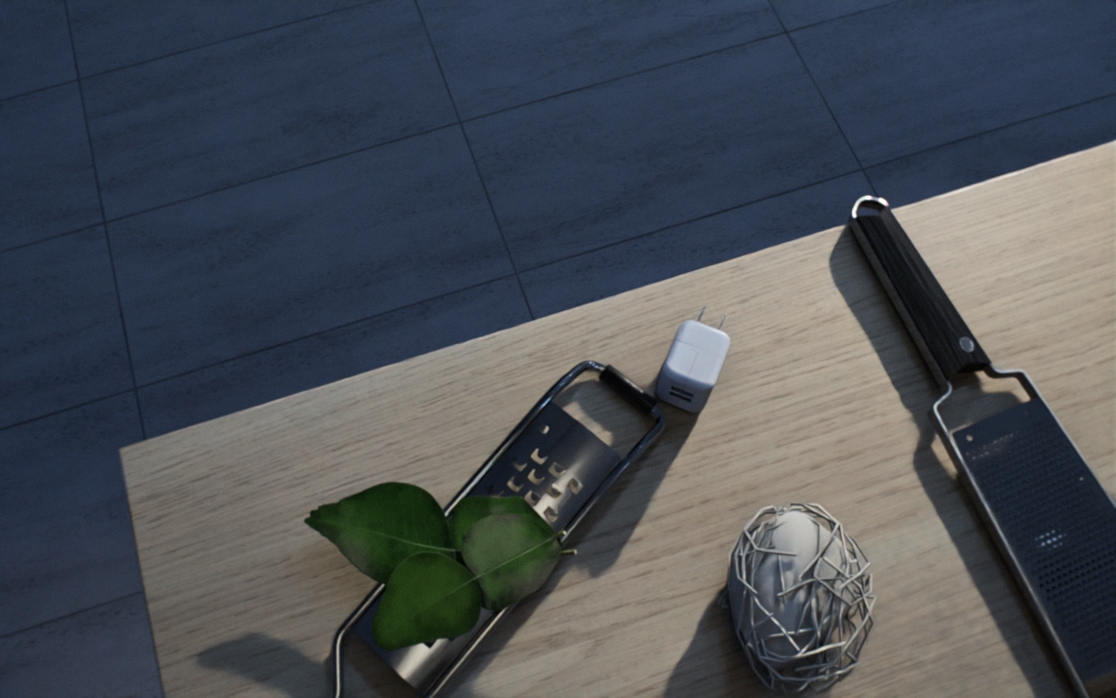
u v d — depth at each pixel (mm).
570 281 1635
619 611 546
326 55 1821
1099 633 528
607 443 584
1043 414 577
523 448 557
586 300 1621
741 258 633
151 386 1561
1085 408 593
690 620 544
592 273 1641
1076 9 1866
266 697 528
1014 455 581
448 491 573
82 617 1419
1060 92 1788
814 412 592
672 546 560
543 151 1737
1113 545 547
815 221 1680
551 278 1637
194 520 566
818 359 605
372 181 1712
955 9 1865
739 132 1753
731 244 1663
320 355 1583
